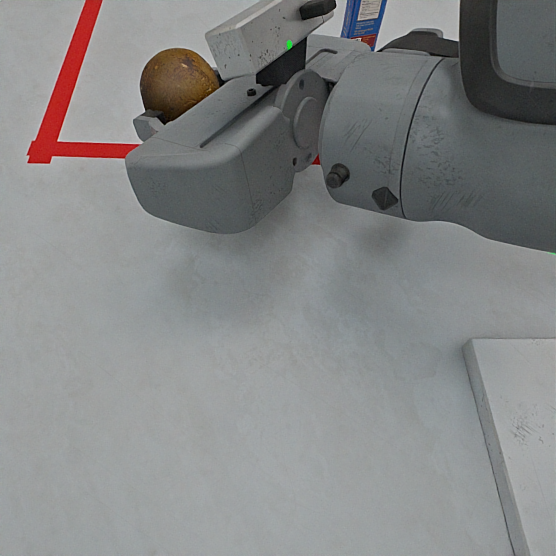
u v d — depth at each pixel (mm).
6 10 527
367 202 275
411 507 278
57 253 358
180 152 270
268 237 379
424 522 274
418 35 285
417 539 269
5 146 415
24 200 384
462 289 363
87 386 305
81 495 271
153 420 296
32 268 350
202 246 370
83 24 521
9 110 440
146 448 287
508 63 194
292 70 288
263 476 282
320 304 349
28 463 278
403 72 246
